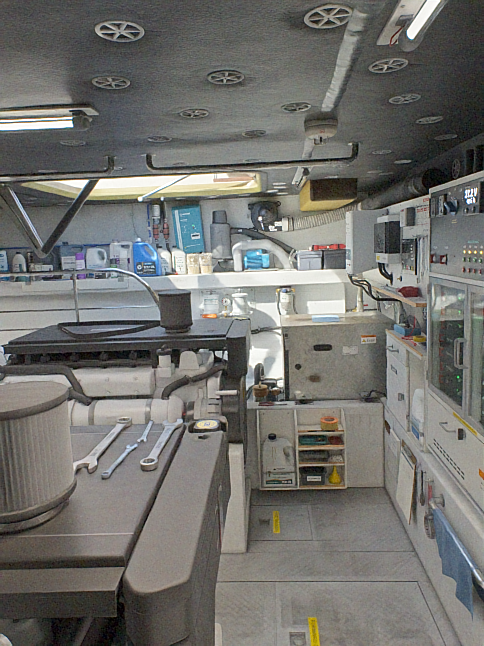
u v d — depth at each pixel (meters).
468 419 1.631
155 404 2.253
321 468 2.850
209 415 2.194
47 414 0.770
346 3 0.785
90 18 0.793
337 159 1.888
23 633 0.709
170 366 2.319
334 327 2.869
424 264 2.179
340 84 1.160
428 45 0.963
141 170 2.323
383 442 2.833
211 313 3.577
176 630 0.657
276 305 3.746
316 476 2.771
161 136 1.637
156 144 1.747
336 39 0.914
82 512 0.824
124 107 1.281
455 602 1.809
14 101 1.202
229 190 3.469
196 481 0.922
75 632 0.779
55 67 0.989
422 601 1.973
